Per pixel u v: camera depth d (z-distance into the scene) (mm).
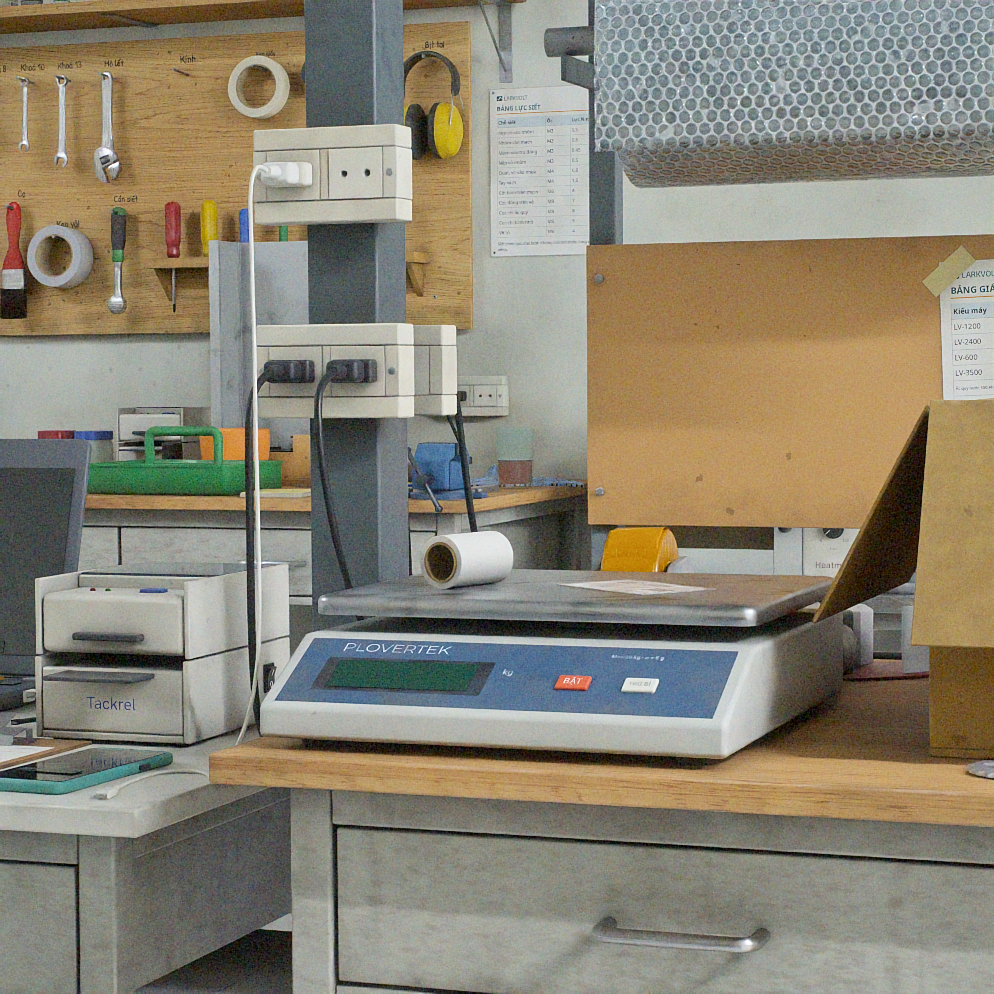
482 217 4496
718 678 1585
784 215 4304
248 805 1971
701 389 2193
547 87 4437
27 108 4772
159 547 4011
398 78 1960
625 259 2211
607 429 2225
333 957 1661
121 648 2004
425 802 1629
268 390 1927
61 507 2336
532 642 1659
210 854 1974
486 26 4475
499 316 4494
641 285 2207
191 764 1909
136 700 1999
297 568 3929
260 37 4596
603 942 1560
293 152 1909
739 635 1679
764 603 1648
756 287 2171
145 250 4701
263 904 2066
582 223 4428
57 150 4713
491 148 4480
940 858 1514
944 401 1581
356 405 1902
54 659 2048
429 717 1609
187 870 1937
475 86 4488
